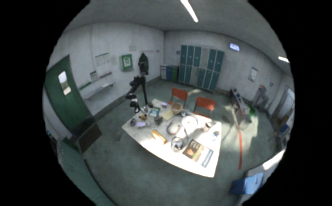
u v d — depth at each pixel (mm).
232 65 2222
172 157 579
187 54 2686
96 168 576
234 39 1540
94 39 765
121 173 727
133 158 1038
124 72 2107
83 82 991
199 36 2292
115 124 1624
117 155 1006
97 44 925
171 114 1037
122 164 884
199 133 793
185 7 731
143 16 1122
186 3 529
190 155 584
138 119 947
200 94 2962
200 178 740
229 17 535
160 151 627
